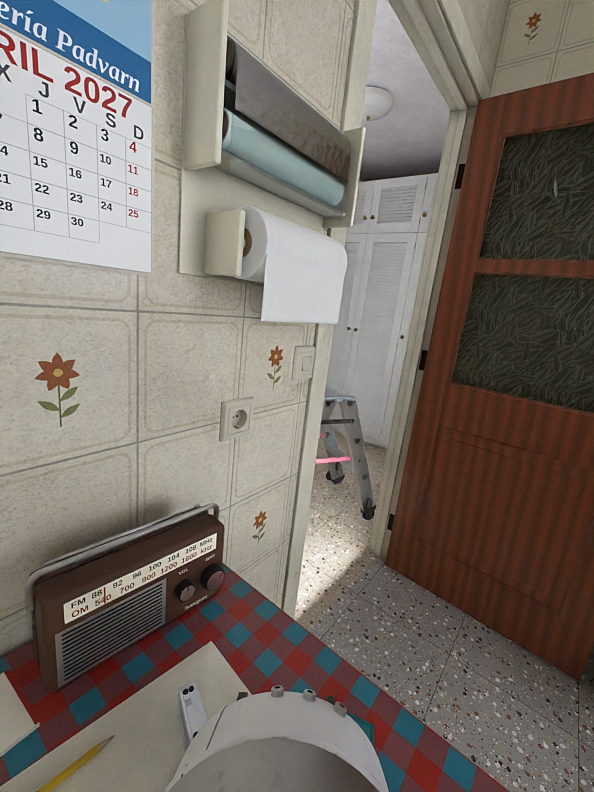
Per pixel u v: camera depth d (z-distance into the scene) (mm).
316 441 940
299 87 625
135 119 430
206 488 679
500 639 1428
